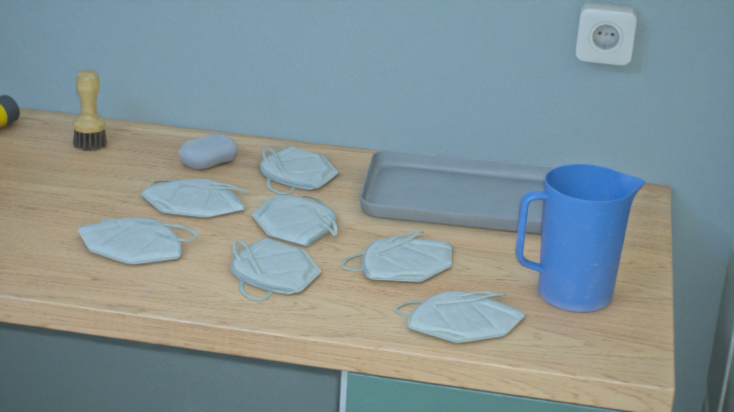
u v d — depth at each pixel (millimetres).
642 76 2201
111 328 1840
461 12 2210
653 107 2218
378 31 2248
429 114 2291
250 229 2052
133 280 1903
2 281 1883
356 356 1791
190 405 2616
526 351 1791
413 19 2229
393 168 2260
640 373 1759
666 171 2259
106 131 2340
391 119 2306
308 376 2543
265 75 2314
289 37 2279
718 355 2209
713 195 2261
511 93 2251
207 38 2305
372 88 2290
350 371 1807
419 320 1826
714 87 2187
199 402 2609
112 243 1966
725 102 2194
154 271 1927
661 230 2116
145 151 2276
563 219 1832
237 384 2577
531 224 2070
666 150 2244
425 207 2140
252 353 1817
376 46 2259
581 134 2258
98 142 2281
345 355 1793
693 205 2274
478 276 1961
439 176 2241
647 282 1969
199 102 2355
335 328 1818
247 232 2043
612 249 1850
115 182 2169
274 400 2577
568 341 1818
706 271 2318
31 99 2410
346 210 2123
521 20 2198
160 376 2601
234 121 2358
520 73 2234
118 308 1836
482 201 2168
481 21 2210
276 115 2340
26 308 1851
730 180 2246
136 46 2334
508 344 1804
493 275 1965
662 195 2226
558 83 2230
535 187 2223
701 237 2295
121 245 1962
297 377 2548
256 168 2240
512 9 2193
